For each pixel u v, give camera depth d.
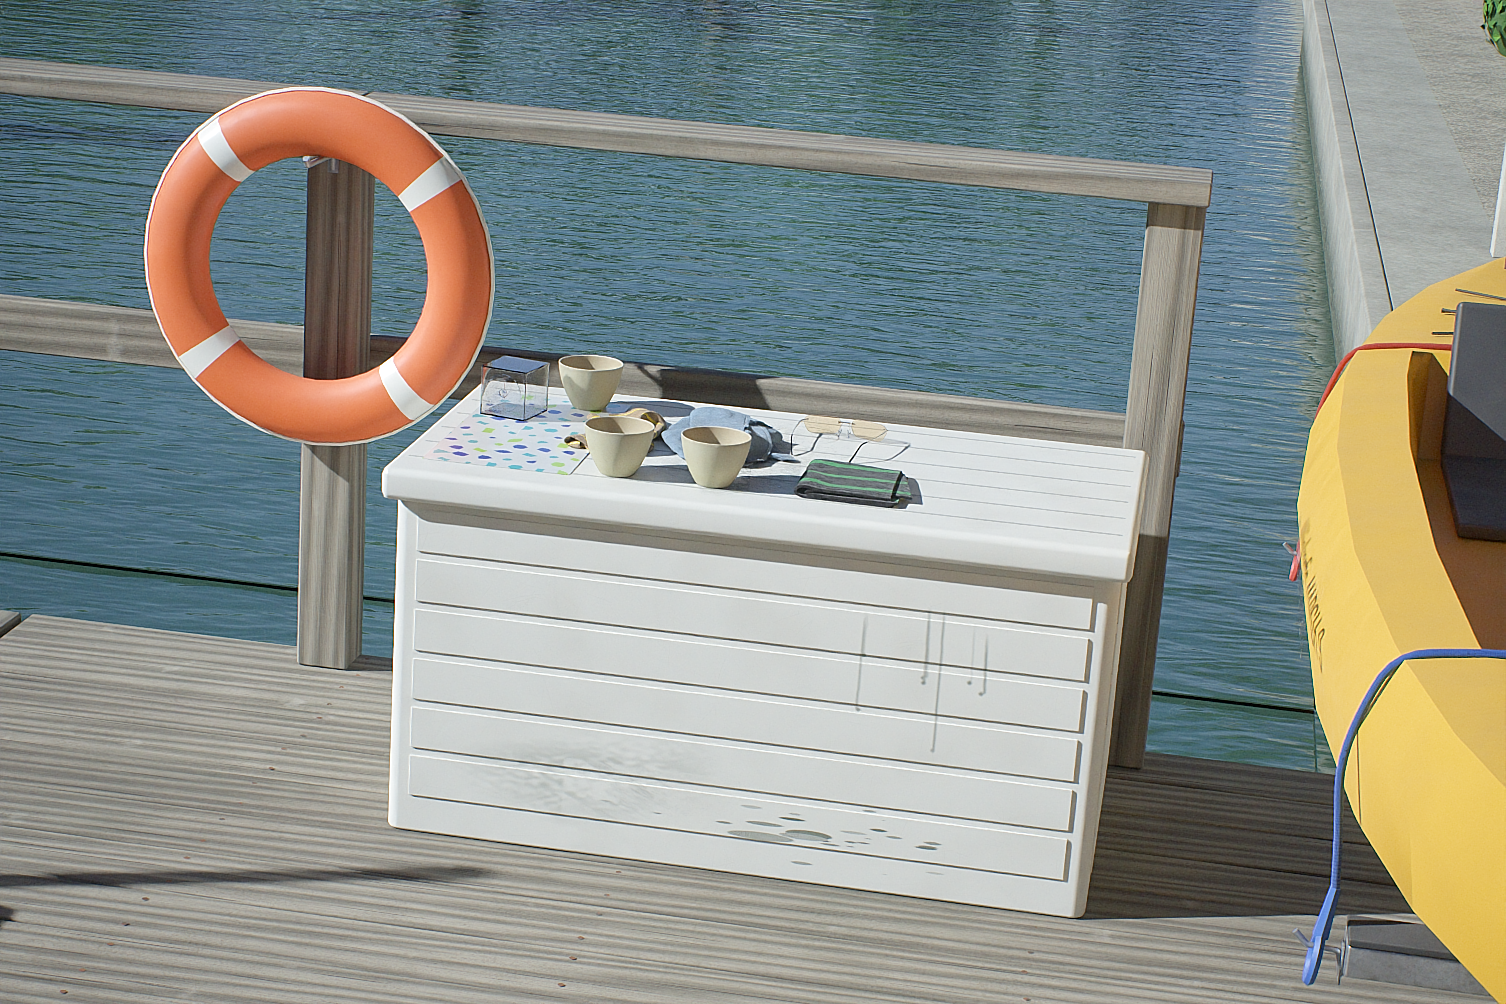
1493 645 2.898
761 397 4.609
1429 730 2.346
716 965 3.789
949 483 4.081
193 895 3.896
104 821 4.110
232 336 4.565
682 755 4.035
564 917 3.901
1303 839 4.343
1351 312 9.383
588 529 3.966
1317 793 4.529
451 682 4.067
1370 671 2.532
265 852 4.043
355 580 4.766
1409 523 2.852
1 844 4.011
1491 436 3.547
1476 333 3.546
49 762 4.309
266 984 3.648
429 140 4.423
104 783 4.245
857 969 3.805
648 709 4.024
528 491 3.941
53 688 4.610
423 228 4.442
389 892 3.942
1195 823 4.385
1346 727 2.558
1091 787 3.947
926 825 3.999
